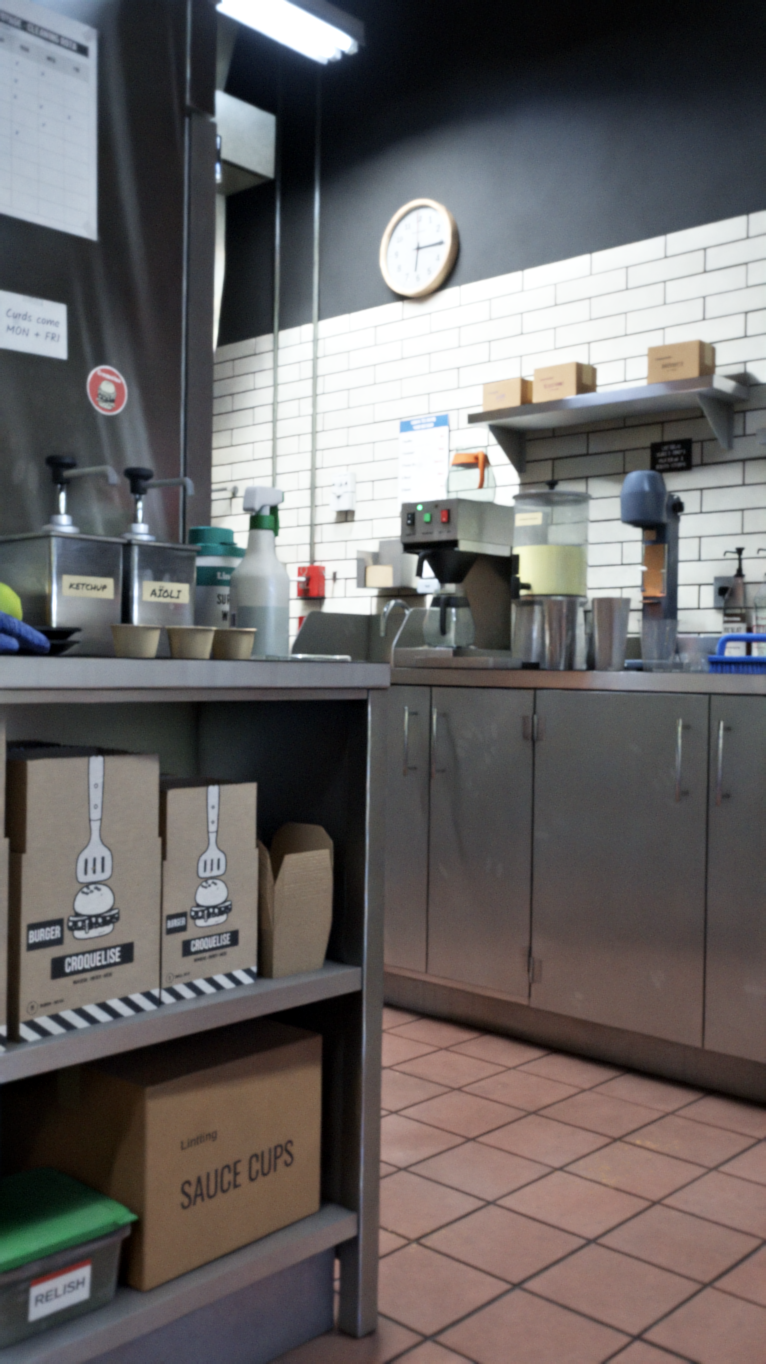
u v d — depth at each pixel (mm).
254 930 1588
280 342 4562
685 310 3446
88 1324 1382
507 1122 2487
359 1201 1676
